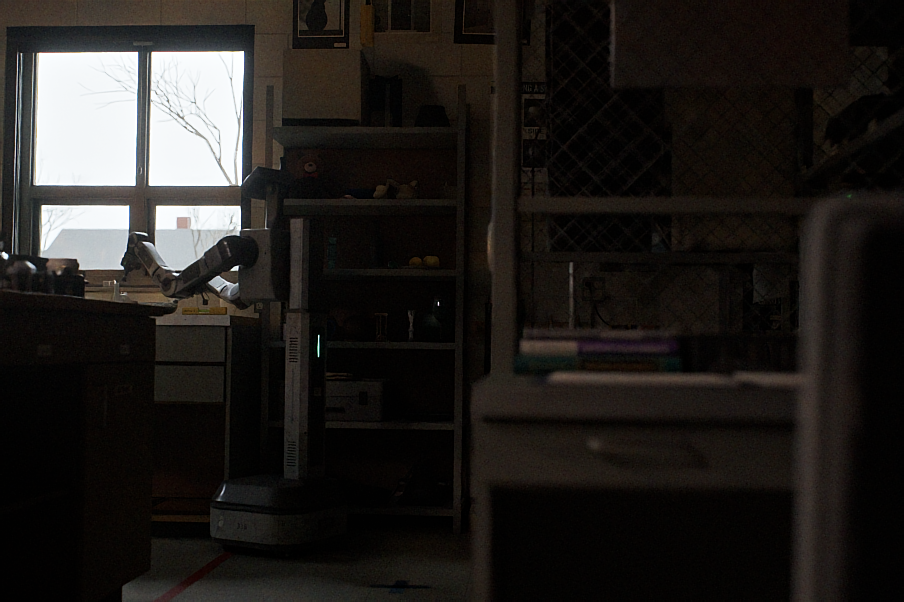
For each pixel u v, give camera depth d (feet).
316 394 13.805
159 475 16.773
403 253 16.681
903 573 2.279
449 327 16.090
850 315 2.271
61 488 9.163
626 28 6.560
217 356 14.573
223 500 13.601
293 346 13.715
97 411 9.612
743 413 3.922
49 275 9.181
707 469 3.994
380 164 16.757
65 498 9.328
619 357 5.374
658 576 6.116
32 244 17.848
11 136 17.245
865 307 2.253
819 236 2.348
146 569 10.883
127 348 10.311
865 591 2.282
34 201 17.891
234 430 14.811
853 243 2.260
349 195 15.748
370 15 12.569
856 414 2.268
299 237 13.792
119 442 10.135
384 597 11.374
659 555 6.120
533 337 5.491
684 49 6.532
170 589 11.617
